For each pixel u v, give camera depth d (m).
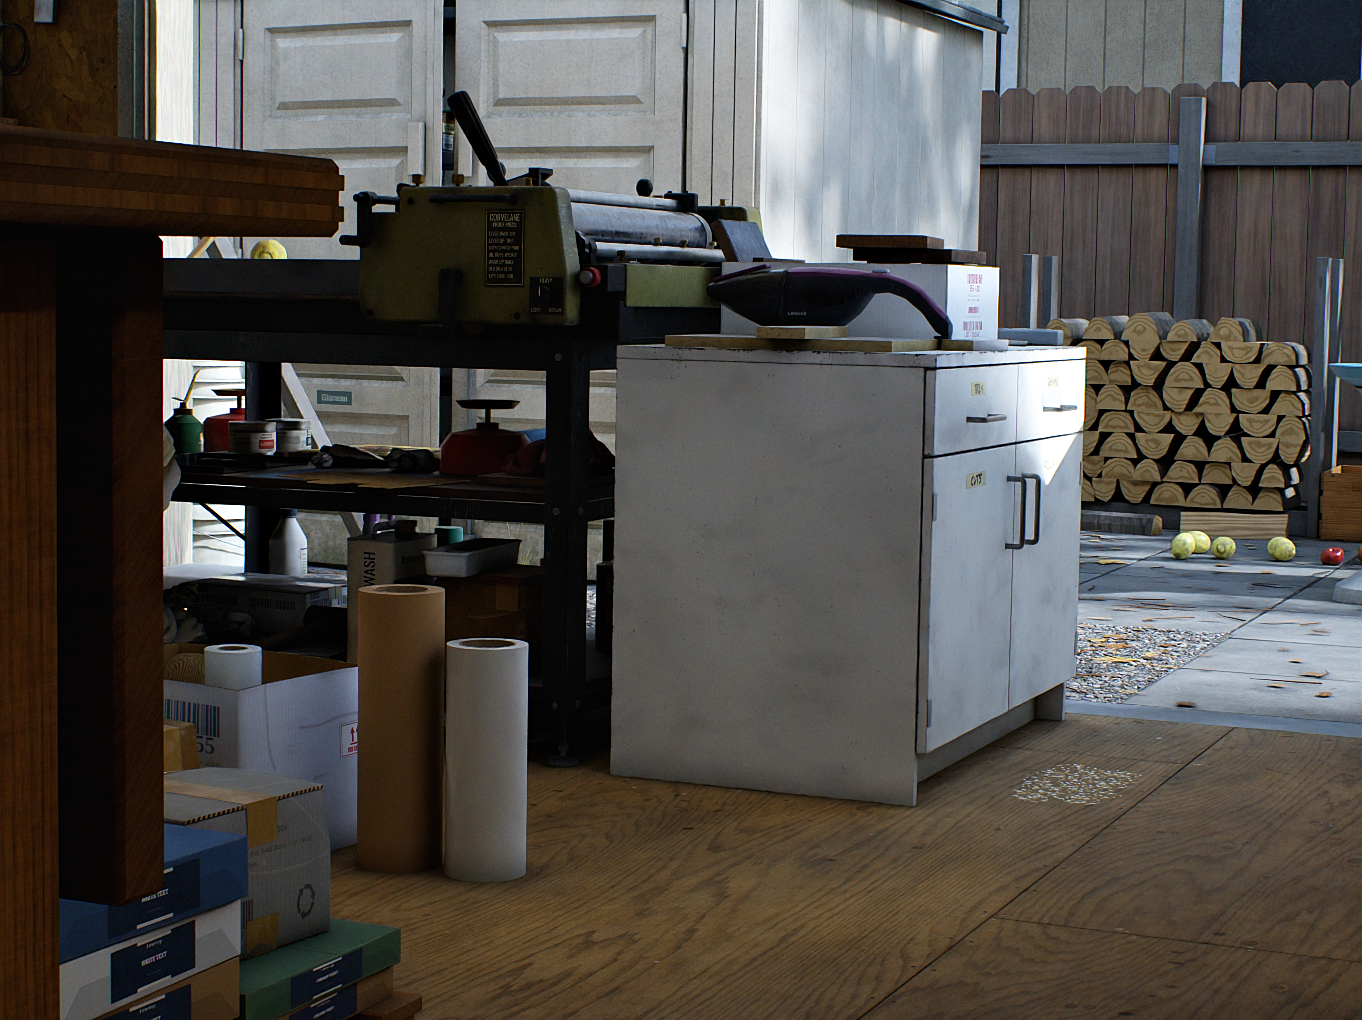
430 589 3.502
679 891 3.395
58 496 0.576
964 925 3.236
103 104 5.765
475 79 6.910
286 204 0.573
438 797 3.501
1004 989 2.938
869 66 7.322
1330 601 6.850
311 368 7.170
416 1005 2.595
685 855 3.614
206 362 6.120
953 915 3.288
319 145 7.093
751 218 4.878
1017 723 4.730
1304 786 4.208
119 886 0.578
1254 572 7.559
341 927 2.584
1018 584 4.417
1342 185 9.706
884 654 3.985
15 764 0.539
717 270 4.562
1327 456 8.957
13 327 0.531
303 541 5.237
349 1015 2.514
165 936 2.194
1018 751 4.492
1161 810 3.990
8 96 5.877
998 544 4.288
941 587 4.000
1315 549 8.309
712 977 2.969
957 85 8.111
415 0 6.882
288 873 2.497
